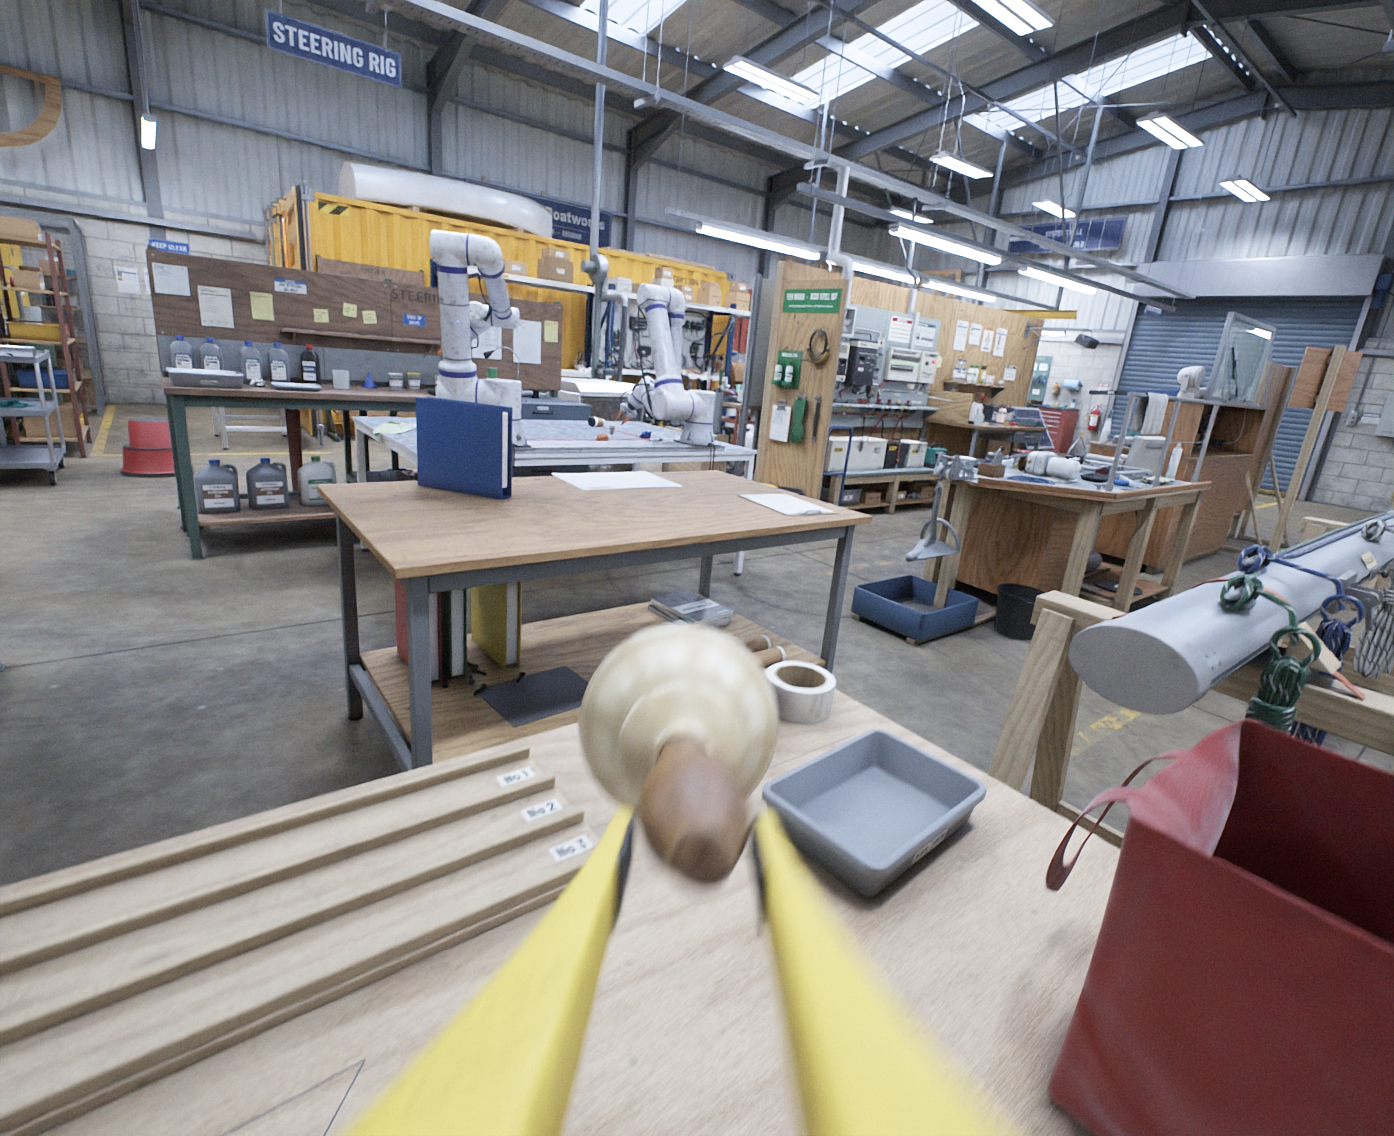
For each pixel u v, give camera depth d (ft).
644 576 13.249
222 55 27.939
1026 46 31.485
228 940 1.729
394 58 12.059
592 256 26.692
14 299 20.790
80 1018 1.553
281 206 25.615
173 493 15.825
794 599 12.780
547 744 2.849
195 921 1.826
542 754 2.777
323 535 13.835
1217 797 1.773
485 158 35.159
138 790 6.131
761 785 2.715
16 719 6.970
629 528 6.388
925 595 12.800
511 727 6.339
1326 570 4.837
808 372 17.942
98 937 1.732
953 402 22.664
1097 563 15.109
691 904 2.094
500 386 9.820
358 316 13.975
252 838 2.116
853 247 52.940
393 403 13.170
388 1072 1.541
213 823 5.826
